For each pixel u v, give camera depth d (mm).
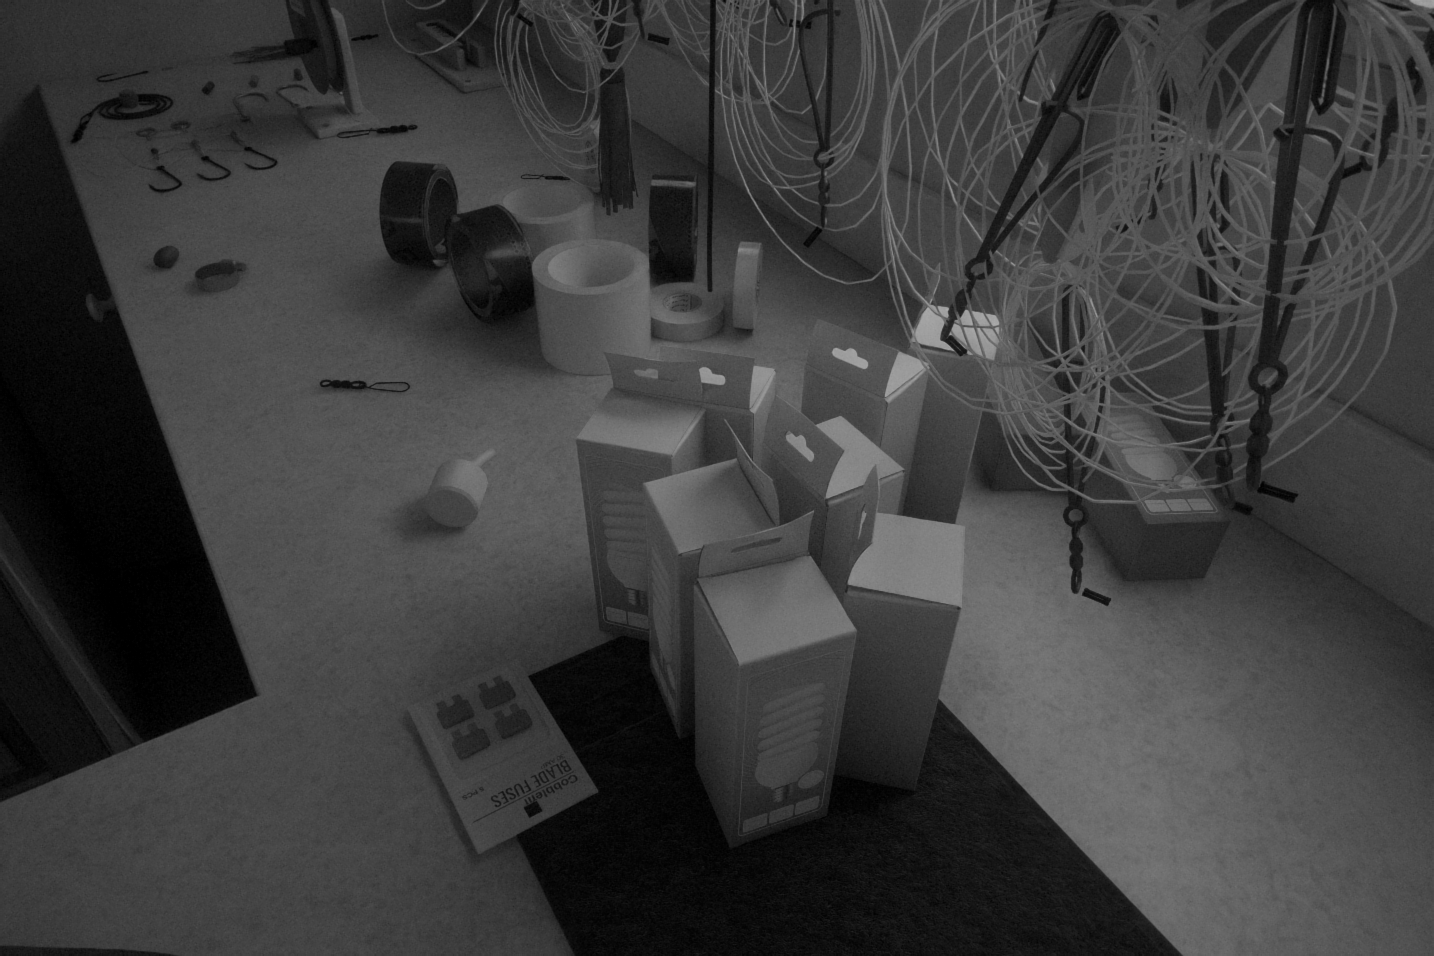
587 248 884
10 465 1342
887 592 458
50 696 1336
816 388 617
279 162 1216
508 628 642
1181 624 653
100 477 1790
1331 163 621
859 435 553
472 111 1360
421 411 823
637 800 542
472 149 1256
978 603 665
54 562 1380
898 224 960
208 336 907
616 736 574
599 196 1154
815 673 450
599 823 531
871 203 983
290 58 1523
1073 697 606
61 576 1391
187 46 1499
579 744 569
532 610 654
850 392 600
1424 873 521
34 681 1311
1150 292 764
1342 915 503
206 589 1906
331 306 952
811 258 1043
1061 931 490
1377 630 652
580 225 936
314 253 1035
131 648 1778
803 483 521
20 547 1203
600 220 1105
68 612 1339
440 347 899
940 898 502
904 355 625
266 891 504
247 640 631
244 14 1517
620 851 519
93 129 1289
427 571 680
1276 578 687
